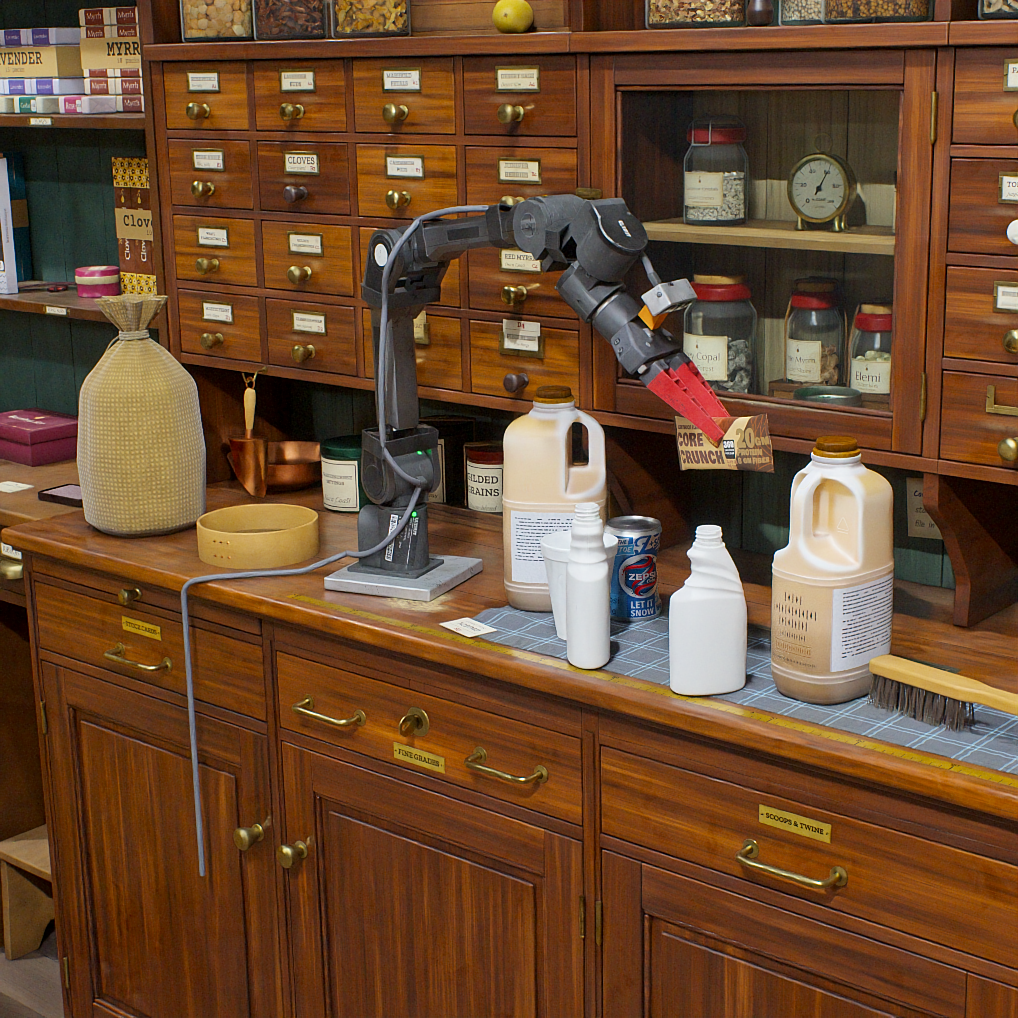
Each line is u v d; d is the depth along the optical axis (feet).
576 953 6.749
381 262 7.094
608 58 7.029
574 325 7.410
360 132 8.041
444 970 7.280
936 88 6.162
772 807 6.008
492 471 8.346
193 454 8.392
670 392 6.178
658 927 6.496
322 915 7.722
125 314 8.258
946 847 5.596
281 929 7.900
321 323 8.398
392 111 7.706
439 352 7.941
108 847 8.712
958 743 5.708
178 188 8.877
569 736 6.550
